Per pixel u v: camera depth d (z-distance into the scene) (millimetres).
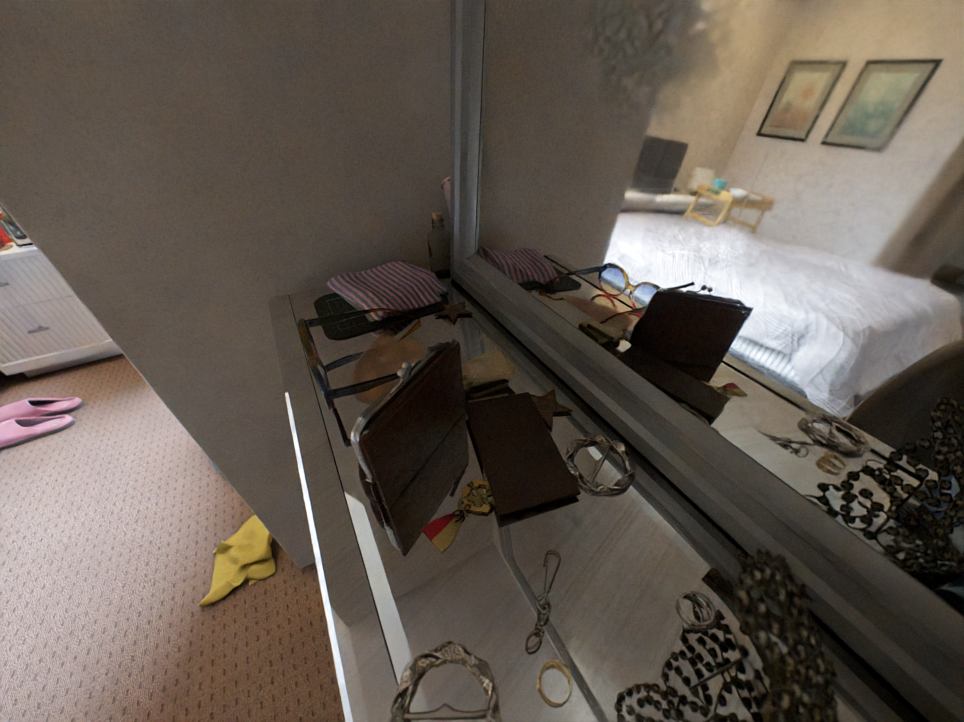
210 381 628
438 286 571
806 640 148
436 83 555
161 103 429
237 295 577
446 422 348
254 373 659
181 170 468
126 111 419
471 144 460
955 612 184
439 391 317
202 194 491
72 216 443
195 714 800
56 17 364
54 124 399
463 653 218
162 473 1275
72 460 1322
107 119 415
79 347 1673
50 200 427
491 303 503
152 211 475
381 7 478
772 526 247
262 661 869
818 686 142
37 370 1685
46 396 1583
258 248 557
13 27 355
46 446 1373
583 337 374
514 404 371
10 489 1234
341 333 488
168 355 575
